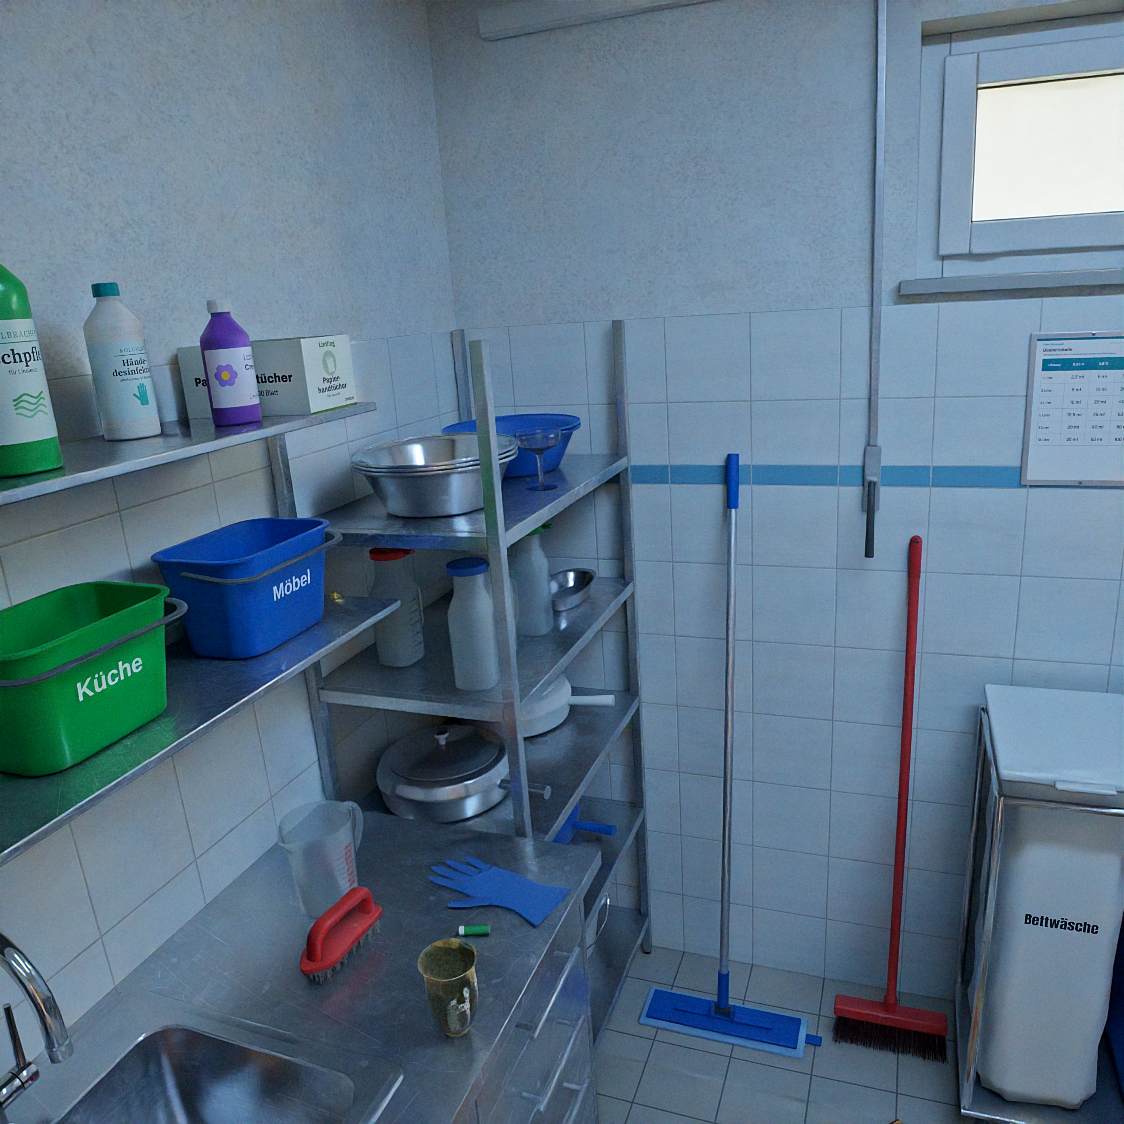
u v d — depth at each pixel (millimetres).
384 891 1490
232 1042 1188
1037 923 1727
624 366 2086
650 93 1930
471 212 2153
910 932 2296
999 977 1807
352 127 1797
